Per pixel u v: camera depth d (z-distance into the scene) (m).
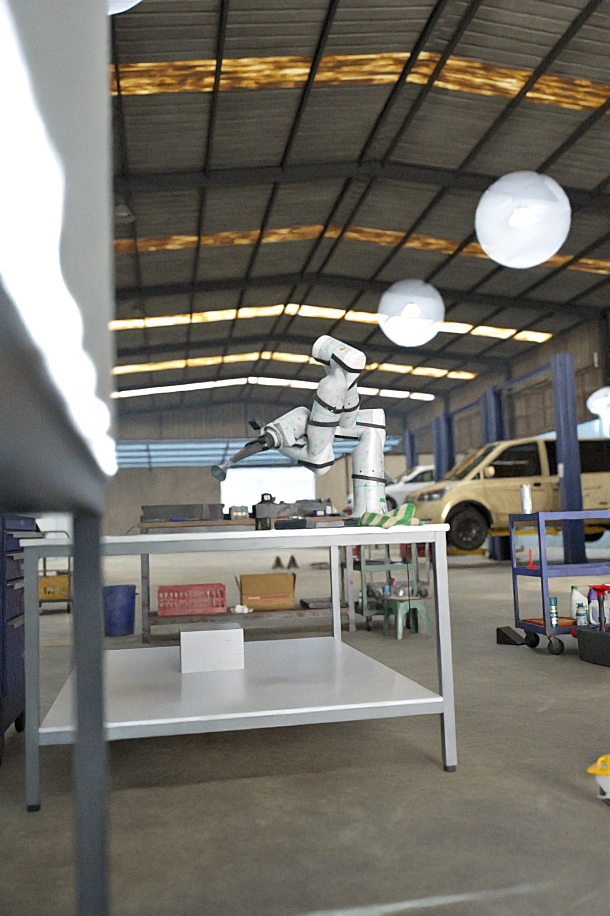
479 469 14.157
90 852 1.066
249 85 10.708
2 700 2.645
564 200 13.317
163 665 3.317
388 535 2.523
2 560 2.713
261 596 6.100
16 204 1.183
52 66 0.326
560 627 4.561
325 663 3.222
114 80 10.142
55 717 2.412
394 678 2.846
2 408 0.280
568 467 13.630
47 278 0.308
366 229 16.541
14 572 2.844
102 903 1.062
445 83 11.177
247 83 10.658
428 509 13.995
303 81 10.796
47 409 0.428
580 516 4.646
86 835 1.067
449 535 13.896
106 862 1.069
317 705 2.453
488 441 17.642
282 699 2.560
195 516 6.135
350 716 2.446
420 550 16.523
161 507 6.099
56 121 0.331
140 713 2.429
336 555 4.036
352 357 2.783
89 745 1.079
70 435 0.586
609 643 4.133
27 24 0.207
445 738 2.494
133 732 2.325
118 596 6.242
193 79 10.400
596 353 20.796
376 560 6.462
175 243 16.175
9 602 2.742
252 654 3.532
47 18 0.319
